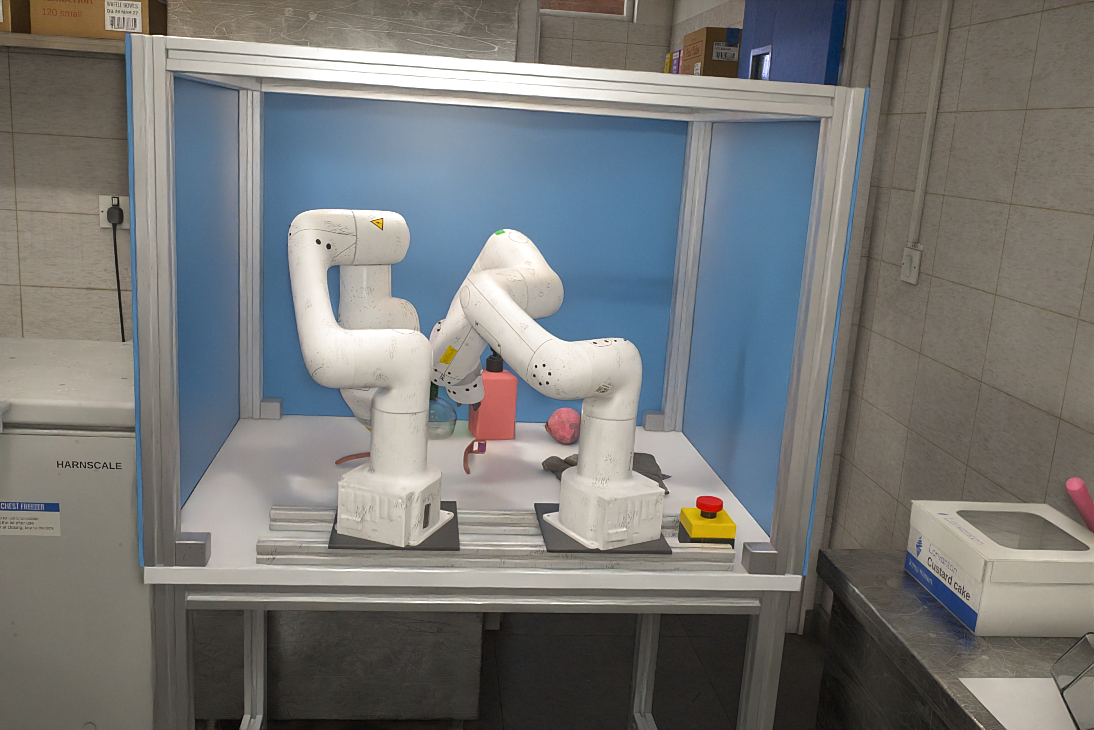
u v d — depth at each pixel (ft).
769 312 5.355
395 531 4.499
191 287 5.127
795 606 10.329
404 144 6.502
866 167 9.324
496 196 6.641
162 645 4.536
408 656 7.528
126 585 7.280
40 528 7.120
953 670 3.817
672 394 6.949
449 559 4.601
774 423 5.217
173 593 4.519
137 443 4.283
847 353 9.722
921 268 8.500
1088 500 4.309
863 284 9.619
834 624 4.856
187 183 4.955
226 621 7.323
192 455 5.298
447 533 4.688
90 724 7.479
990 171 7.501
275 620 7.359
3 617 7.244
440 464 6.015
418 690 7.600
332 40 6.492
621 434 4.680
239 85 5.512
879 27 9.045
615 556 4.685
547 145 6.602
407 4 6.487
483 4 6.532
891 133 9.164
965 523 4.410
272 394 6.780
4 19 7.531
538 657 9.582
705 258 6.605
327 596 4.602
